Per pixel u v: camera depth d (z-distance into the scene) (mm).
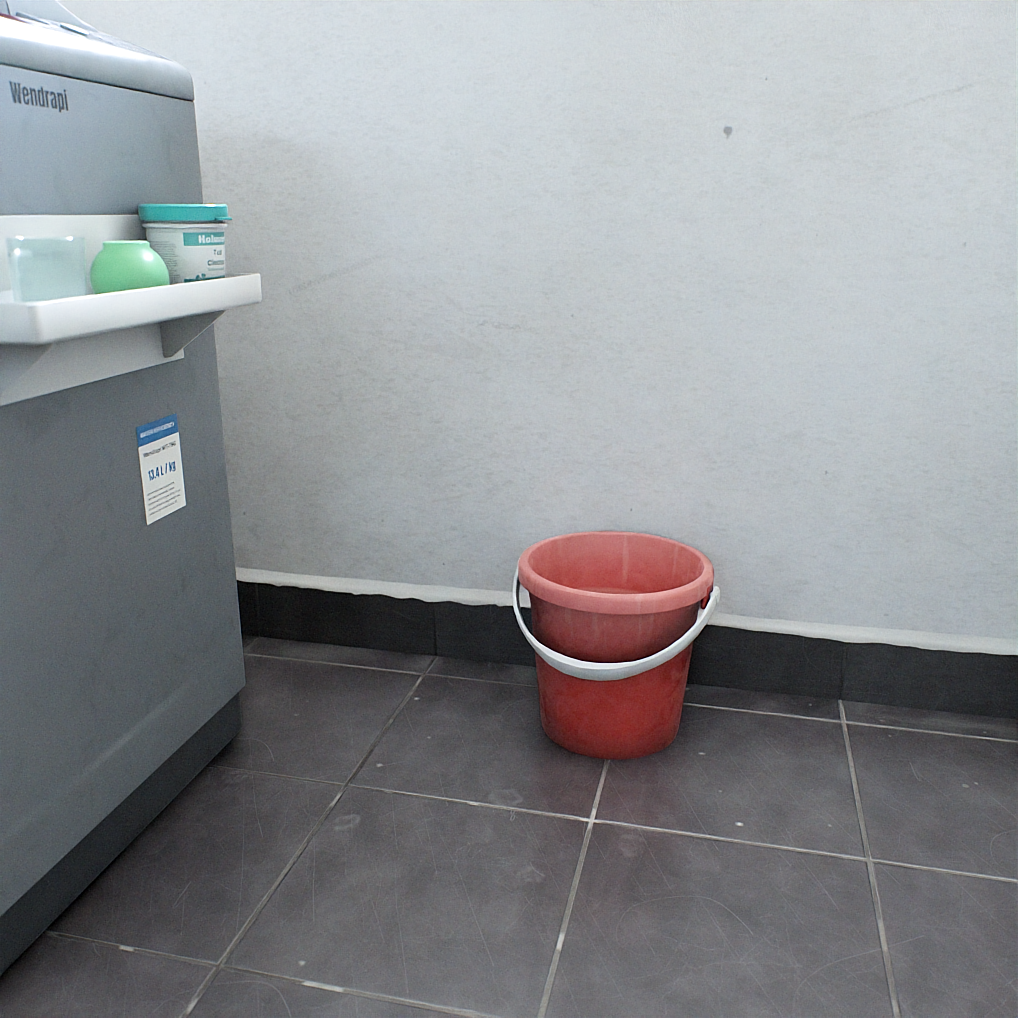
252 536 1531
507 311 1332
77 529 908
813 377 1263
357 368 1408
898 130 1158
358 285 1371
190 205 914
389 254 1347
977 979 875
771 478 1314
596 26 1202
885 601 1326
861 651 1344
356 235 1351
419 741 1264
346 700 1369
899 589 1317
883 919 949
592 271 1290
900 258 1198
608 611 1129
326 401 1434
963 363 1216
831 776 1188
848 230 1202
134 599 1005
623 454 1352
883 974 880
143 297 816
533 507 1406
